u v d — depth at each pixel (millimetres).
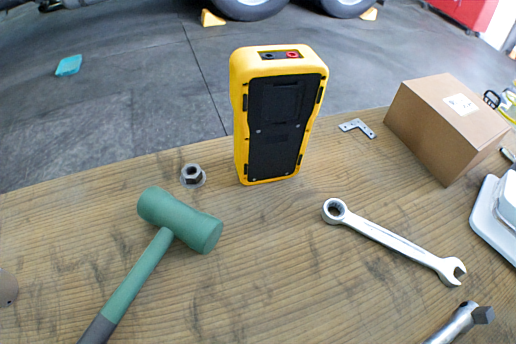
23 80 2171
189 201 404
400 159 480
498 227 365
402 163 474
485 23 3553
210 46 2497
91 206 387
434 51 2964
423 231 384
